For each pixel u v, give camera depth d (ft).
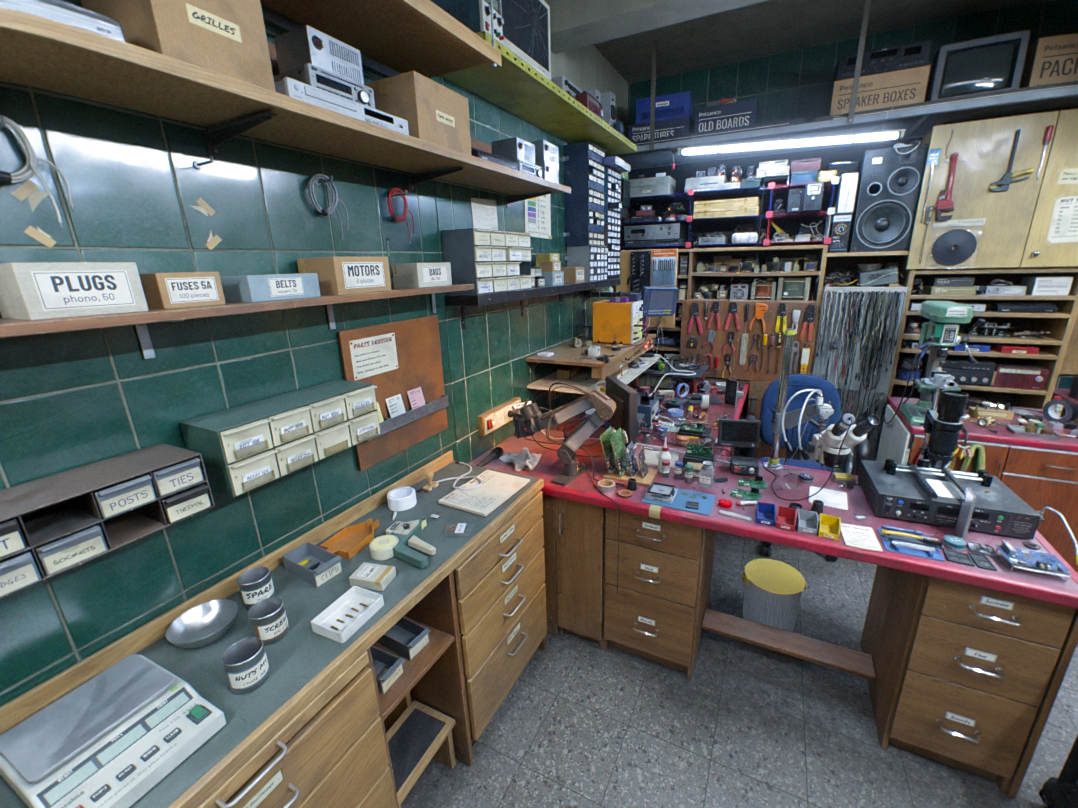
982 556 4.488
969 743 4.773
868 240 9.379
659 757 5.251
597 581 6.401
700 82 10.891
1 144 2.558
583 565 6.435
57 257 2.814
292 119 3.334
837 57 9.659
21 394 2.740
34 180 2.692
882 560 4.573
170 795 2.433
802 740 5.390
